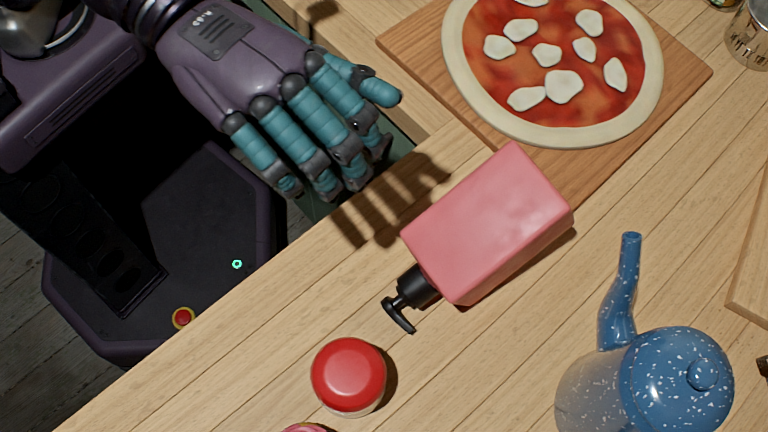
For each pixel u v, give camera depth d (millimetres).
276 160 370
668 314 574
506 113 634
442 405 536
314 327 563
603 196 625
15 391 1381
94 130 1688
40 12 701
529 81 656
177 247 1276
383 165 870
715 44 719
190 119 1708
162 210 1310
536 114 639
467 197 512
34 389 1386
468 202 511
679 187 632
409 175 629
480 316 571
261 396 536
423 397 539
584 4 707
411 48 679
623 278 466
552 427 529
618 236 607
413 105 664
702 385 373
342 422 528
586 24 688
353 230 603
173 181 1339
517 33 678
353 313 570
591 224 612
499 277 535
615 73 661
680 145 654
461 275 503
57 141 1671
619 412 419
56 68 711
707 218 618
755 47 675
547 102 646
